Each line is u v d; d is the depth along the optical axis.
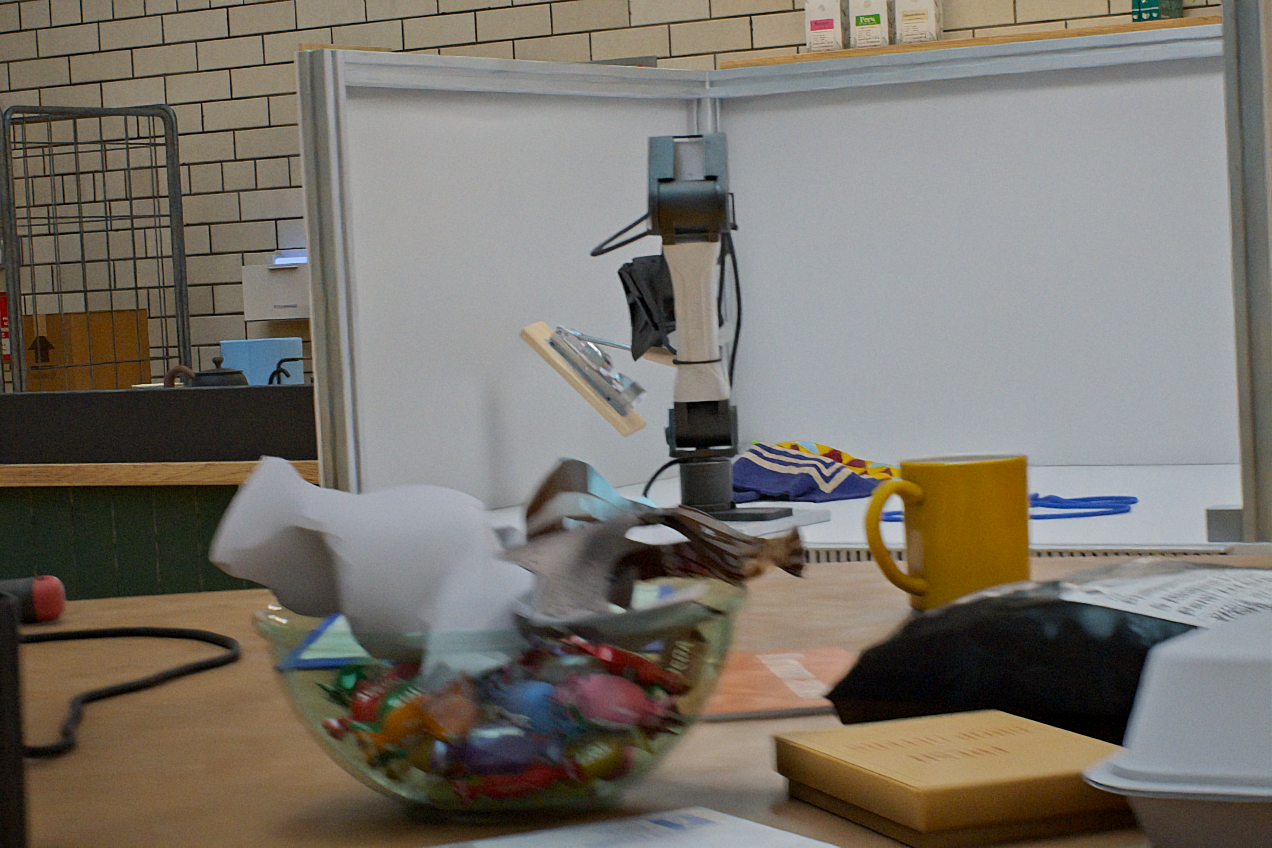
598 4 7.748
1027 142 4.139
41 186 8.813
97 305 8.733
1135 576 1.377
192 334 8.551
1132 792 1.004
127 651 1.852
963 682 1.303
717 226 3.357
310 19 8.244
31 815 1.286
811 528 3.404
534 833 1.163
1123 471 3.992
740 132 4.374
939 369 4.235
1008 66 4.102
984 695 1.296
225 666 1.753
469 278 3.876
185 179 8.522
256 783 1.337
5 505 5.438
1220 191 3.998
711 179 3.372
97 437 5.280
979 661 1.300
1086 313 4.112
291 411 5.046
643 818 1.183
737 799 1.234
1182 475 3.874
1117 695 1.255
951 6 7.220
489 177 3.921
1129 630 1.265
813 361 4.340
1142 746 1.019
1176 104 4.021
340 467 3.581
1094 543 3.080
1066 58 4.057
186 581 5.224
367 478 3.608
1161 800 1.010
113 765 1.409
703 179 3.376
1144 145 4.050
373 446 3.687
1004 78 4.150
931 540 1.815
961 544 1.807
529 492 3.991
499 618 1.240
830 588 1.993
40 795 1.336
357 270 3.664
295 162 8.309
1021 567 1.821
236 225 8.436
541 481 1.275
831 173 4.301
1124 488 3.721
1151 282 4.059
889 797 1.124
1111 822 1.128
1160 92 4.032
